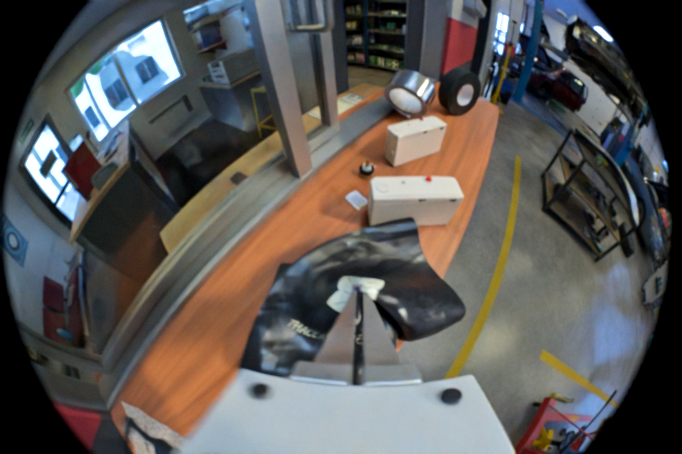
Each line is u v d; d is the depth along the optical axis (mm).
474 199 298
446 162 348
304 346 188
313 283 202
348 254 231
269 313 193
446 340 1012
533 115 2608
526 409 576
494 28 1027
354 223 291
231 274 262
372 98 502
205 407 160
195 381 179
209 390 175
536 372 716
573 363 592
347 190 324
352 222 292
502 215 1427
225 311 234
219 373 189
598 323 638
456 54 571
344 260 226
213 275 263
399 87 341
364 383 55
